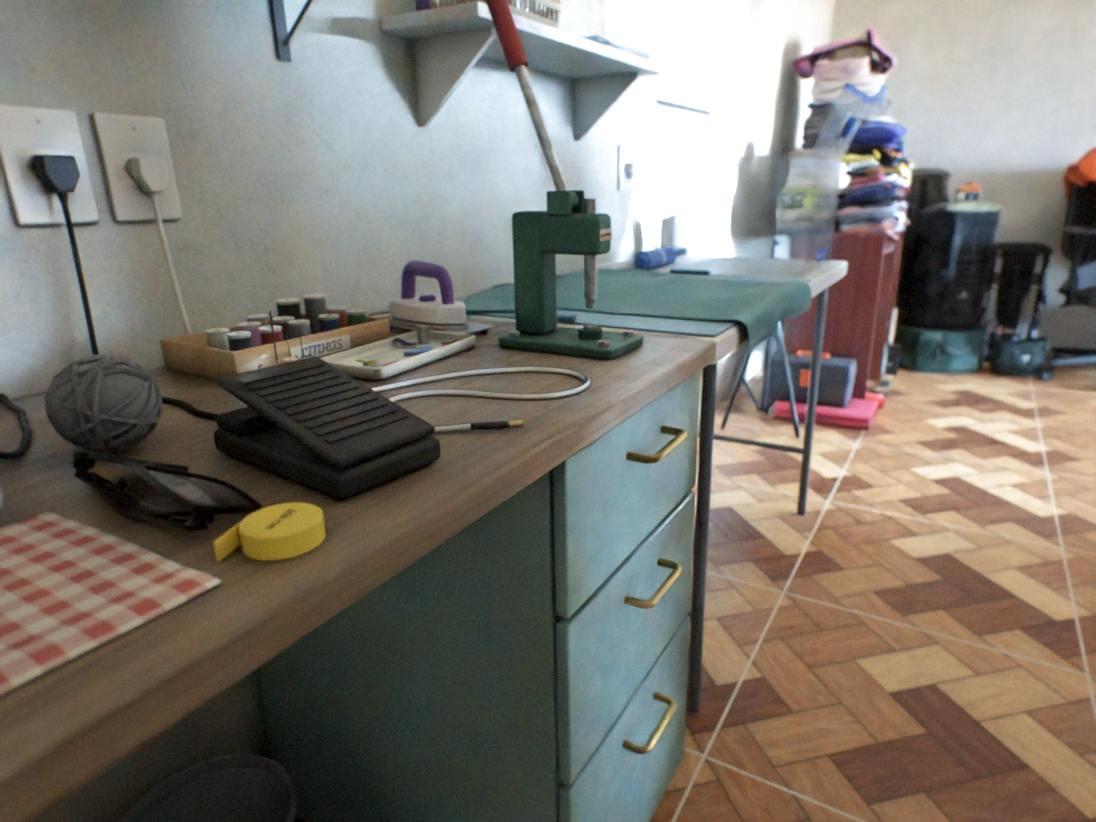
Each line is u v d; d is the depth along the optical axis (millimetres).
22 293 779
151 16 855
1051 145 3653
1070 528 1999
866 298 2892
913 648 1498
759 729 1283
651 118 2110
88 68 805
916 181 3709
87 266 830
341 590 401
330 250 1131
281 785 914
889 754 1226
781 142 3432
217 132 943
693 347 917
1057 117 3613
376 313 1130
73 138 793
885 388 3349
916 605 1647
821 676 1416
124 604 363
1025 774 1187
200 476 484
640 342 927
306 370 583
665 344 937
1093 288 3200
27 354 791
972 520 2050
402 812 931
